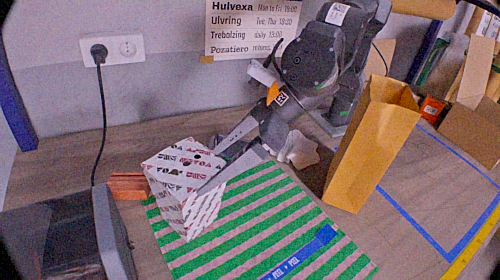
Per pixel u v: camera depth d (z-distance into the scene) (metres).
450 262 0.447
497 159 0.693
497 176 0.704
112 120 0.650
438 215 0.549
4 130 0.511
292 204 0.524
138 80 0.621
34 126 0.550
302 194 0.550
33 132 0.540
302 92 0.270
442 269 0.434
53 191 0.463
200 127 0.705
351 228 0.497
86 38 0.469
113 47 0.506
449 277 0.419
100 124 0.640
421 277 0.419
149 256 0.398
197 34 0.622
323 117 0.823
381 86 0.490
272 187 0.555
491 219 0.549
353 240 0.475
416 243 0.481
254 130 0.728
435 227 0.519
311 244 0.453
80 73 0.539
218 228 0.457
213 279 0.381
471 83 0.822
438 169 0.694
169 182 0.341
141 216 0.456
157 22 0.558
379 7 0.434
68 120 0.588
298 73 0.247
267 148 0.285
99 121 0.633
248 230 0.462
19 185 0.455
